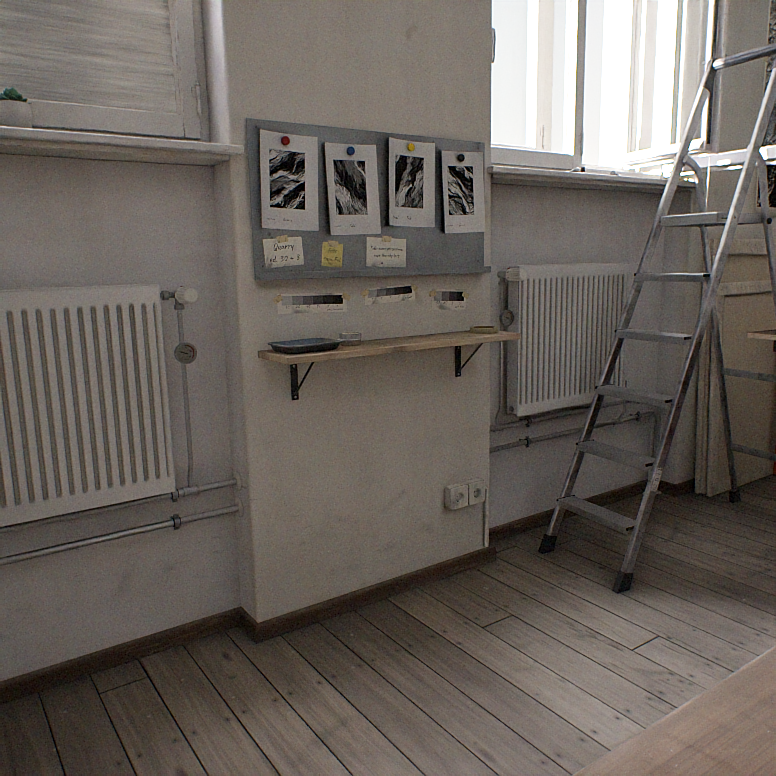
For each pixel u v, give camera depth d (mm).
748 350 3621
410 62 2296
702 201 2944
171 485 2069
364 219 2264
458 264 2516
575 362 3037
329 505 2358
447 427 2611
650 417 3513
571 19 2884
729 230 2577
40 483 1862
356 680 2043
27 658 2005
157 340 1993
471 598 2521
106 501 1967
